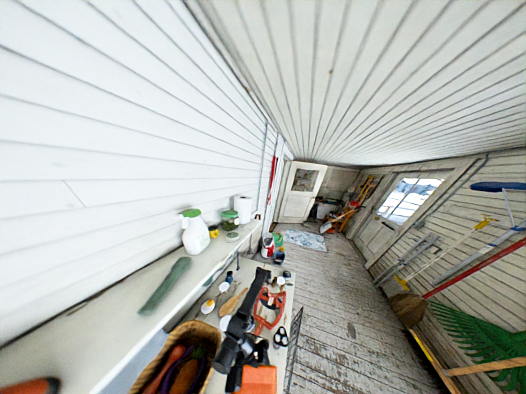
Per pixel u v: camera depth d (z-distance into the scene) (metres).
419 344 0.873
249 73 0.476
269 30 0.321
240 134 0.615
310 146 1.480
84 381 0.173
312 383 0.737
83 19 0.180
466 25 0.261
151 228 0.352
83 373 0.179
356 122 0.740
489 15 0.242
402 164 1.736
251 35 0.341
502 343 0.629
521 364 0.538
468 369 0.662
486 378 0.657
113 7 0.198
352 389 0.732
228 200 0.698
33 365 0.181
